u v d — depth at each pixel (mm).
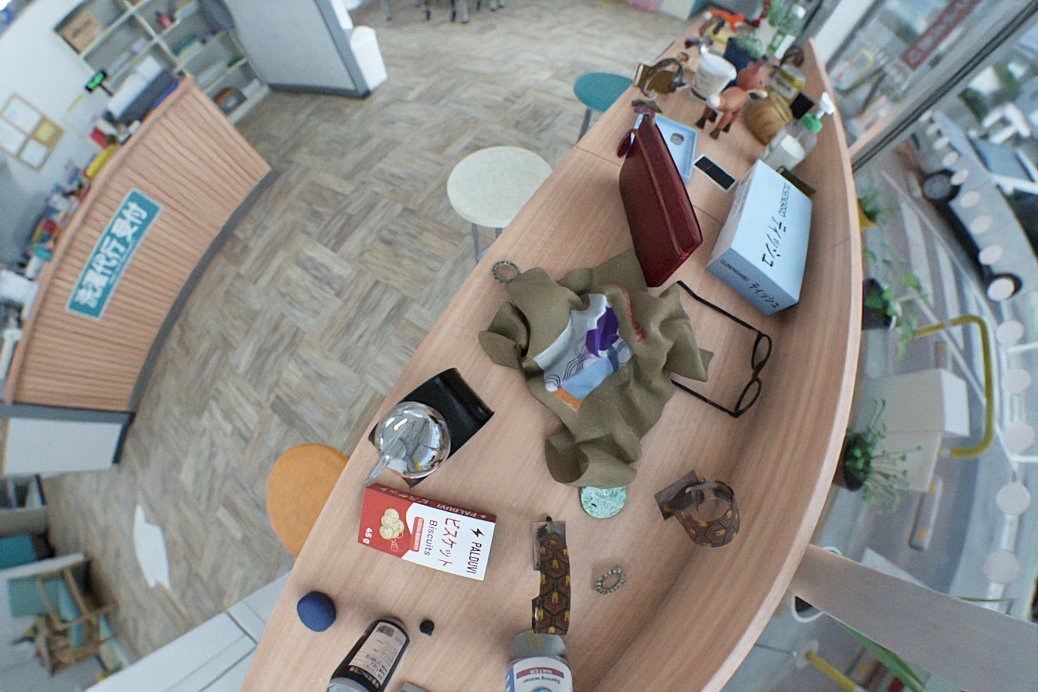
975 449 517
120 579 805
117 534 896
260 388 1175
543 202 338
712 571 208
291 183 1472
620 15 2126
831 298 226
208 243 1271
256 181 1373
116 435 990
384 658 174
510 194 659
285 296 1283
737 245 267
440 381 200
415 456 151
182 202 983
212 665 277
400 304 1266
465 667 220
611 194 342
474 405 211
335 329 1241
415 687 208
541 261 319
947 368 1096
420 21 2065
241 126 1718
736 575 181
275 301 1278
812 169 328
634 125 379
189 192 993
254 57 1410
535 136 1513
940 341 1203
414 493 264
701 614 183
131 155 588
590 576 246
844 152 256
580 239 326
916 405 701
